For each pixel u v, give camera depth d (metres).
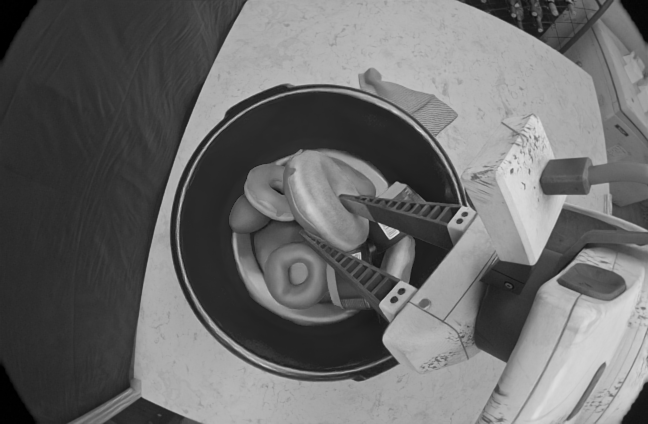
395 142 0.460
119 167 0.373
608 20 0.732
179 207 0.378
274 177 0.473
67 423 0.216
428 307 0.140
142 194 0.459
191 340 0.482
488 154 0.084
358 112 0.441
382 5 0.606
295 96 0.412
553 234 0.513
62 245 0.271
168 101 0.468
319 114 0.459
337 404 0.476
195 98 0.972
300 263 0.509
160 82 0.423
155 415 1.014
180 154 0.531
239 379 0.476
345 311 0.502
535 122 0.082
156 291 0.492
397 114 0.411
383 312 0.170
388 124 0.436
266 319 0.476
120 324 0.420
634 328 0.053
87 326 0.323
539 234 0.083
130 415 0.913
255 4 0.593
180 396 0.462
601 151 0.585
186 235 0.387
